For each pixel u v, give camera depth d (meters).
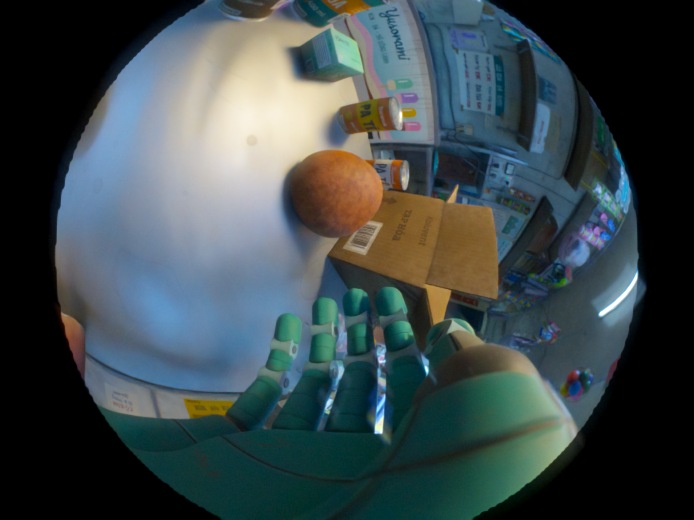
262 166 0.125
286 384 0.066
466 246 0.187
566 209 0.463
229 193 0.108
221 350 0.126
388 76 0.485
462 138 0.882
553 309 0.699
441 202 0.266
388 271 0.212
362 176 0.153
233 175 0.105
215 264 0.114
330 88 0.140
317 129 0.160
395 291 0.105
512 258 1.281
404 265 0.210
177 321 0.081
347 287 0.354
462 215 0.223
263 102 0.090
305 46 0.067
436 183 1.400
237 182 0.111
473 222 0.204
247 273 0.148
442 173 1.129
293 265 0.205
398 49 0.304
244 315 0.152
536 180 0.625
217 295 0.120
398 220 0.264
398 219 0.266
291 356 0.081
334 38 0.055
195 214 0.086
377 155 1.077
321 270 0.262
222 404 0.529
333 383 0.072
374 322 0.701
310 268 0.237
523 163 0.516
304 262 0.222
